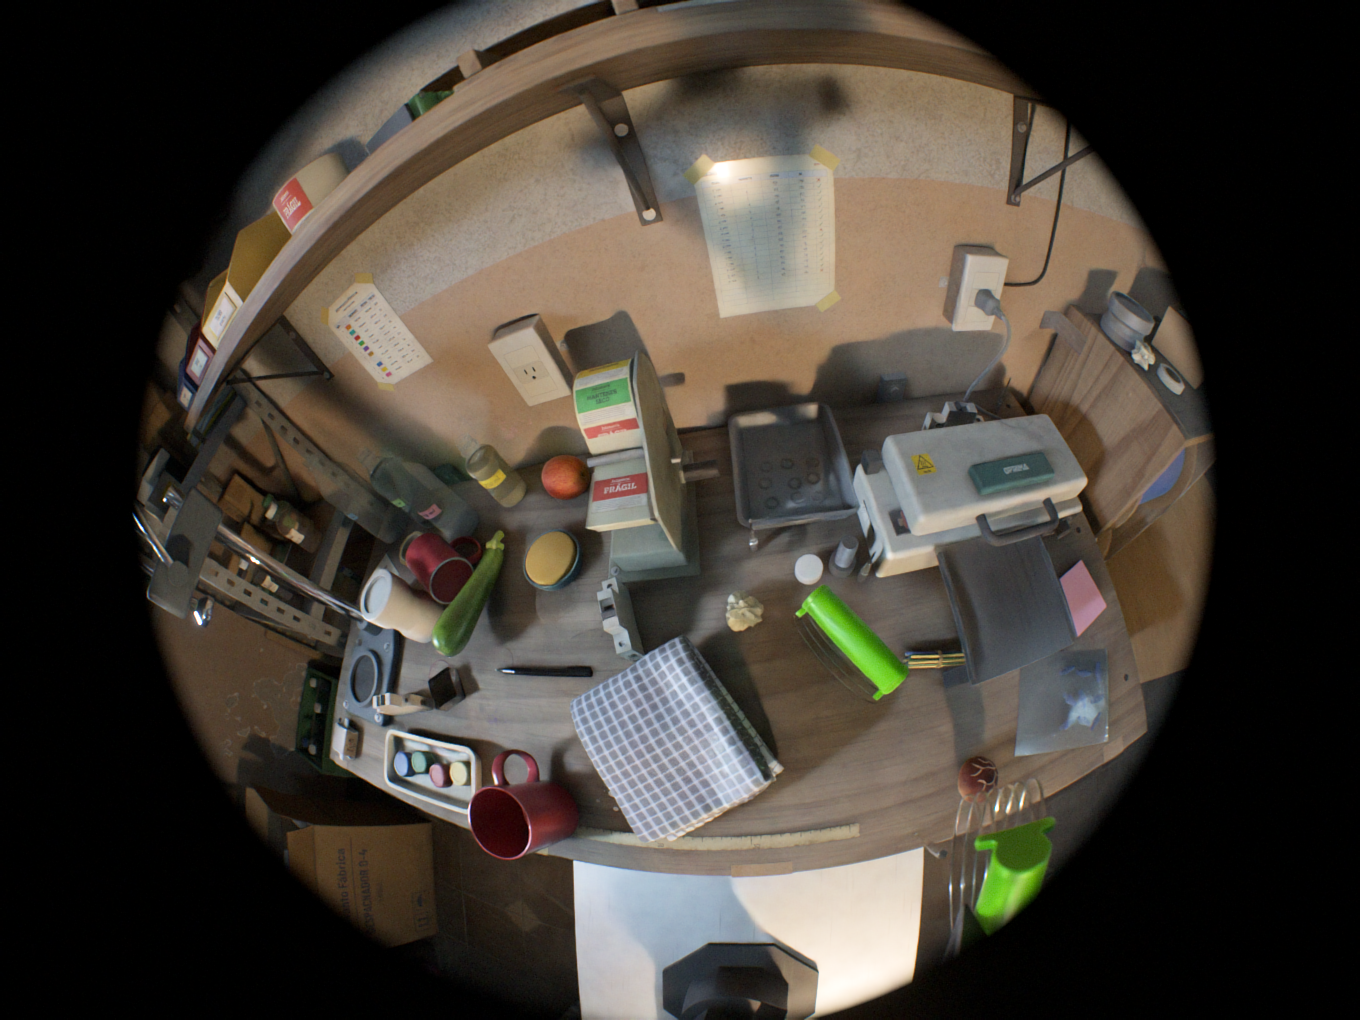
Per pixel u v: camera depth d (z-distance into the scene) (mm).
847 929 215
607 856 280
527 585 504
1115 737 165
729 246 356
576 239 344
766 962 205
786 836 260
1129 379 239
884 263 356
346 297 340
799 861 241
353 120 159
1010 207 249
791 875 287
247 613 577
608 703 325
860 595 385
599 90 158
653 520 380
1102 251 233
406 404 519
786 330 449
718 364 497
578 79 118
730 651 390
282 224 176
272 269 139
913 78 162
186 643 464
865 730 303
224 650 629
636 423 372
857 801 263
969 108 168
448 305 390
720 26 81
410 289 359
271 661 837
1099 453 329
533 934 624
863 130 228
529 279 379
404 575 581
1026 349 421
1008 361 448
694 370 505
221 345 166
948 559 310
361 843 583
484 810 270
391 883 578
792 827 265
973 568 296
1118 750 154
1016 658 234
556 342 455
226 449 528
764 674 367
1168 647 290
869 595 381
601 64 104
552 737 374
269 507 483
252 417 470
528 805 258
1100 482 334
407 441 592
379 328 393
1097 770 456
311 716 910
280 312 285
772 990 158
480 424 573
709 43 101
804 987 164
